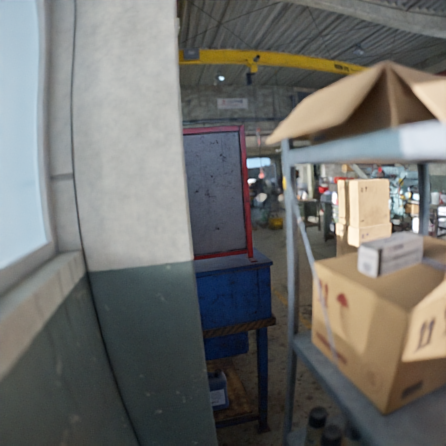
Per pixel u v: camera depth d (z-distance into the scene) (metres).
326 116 0.413
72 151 0.751
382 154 0.355
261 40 7.934
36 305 0.441
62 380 0.470
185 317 0.878
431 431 0.367
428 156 0.306
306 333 0.785
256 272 1.290
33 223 0.638
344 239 3.944
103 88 0.734
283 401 1.741
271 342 2.558
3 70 0.470
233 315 1.297
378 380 0.438
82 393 0.553
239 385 1.756
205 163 1.270
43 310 0.466
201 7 5.752
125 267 0.819
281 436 1.411
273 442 1.371
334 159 0.486
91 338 0.731
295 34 7.310
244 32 7.236
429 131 0.258
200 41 7.812
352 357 0.534
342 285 0.576
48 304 0.496
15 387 0.314
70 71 0.701
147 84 0.760
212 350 1.783
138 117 0.769
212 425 0.966
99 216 0.784
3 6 0.479
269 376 2.057
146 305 0.847
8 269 0.459
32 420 0.335
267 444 1.362
